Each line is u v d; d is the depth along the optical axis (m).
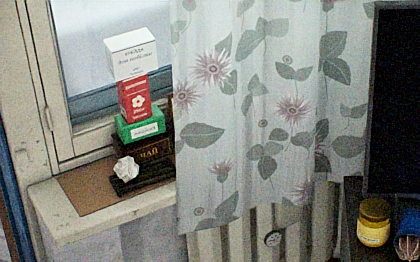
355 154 2.499
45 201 2.356
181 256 2.859
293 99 2.284
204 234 2.659
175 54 2.120
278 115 2.334
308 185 2.473
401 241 2.250
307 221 2.969
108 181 2.396
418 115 2.195
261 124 2.358
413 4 2.015
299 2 2.108
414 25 2.044
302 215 2.744
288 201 2.501
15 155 2.326
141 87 2.317
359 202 2.450
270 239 2.773
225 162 2.323
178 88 2.177
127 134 2.368
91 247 2.464
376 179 2.325
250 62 2.228
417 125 2.214
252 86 2.275
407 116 2.199
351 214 2.416
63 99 2.314
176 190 2.349
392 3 2.022
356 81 2.342
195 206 2.399
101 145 2.449
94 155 2.457
